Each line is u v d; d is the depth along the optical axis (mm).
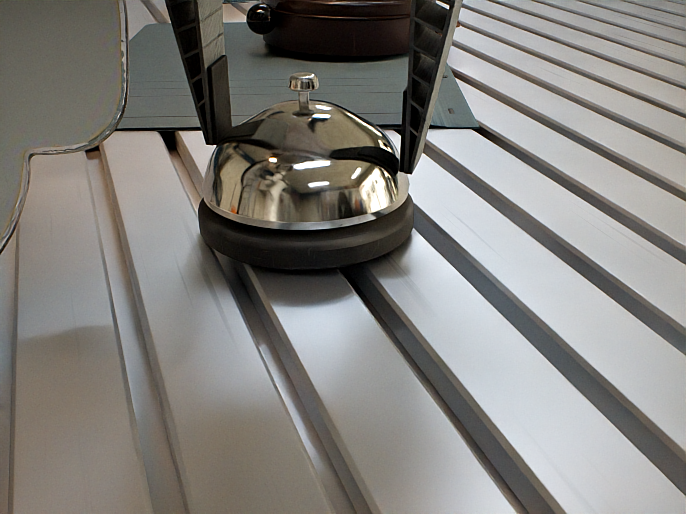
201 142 446
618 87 548
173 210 363
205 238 324
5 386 266
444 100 512
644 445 231
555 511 200
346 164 303
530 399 238
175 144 473
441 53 288
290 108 318
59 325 276
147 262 317
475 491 204
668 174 398
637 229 352
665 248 337
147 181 394
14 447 220
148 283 302
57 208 365
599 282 312
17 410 234
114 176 400
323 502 201
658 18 752
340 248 303
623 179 393
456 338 267
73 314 282
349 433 224
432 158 442
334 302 289
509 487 223
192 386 244
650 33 696
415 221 367
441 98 516
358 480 209
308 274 308
